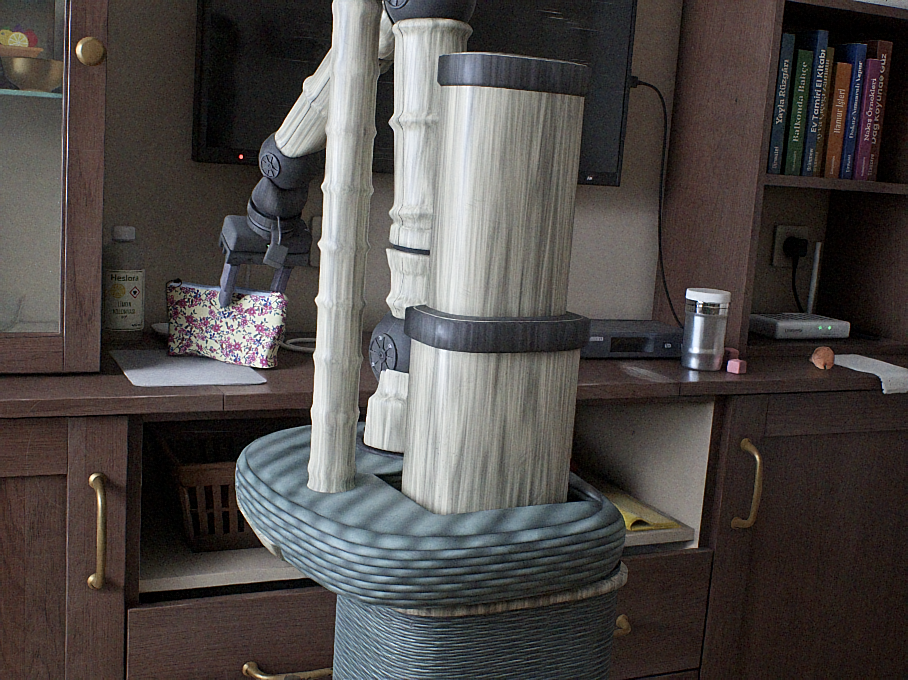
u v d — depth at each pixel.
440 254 1.108
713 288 2.017
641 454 1.960
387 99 1.784
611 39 1.929
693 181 2.066
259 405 1.440
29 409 1.324
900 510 1.983
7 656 1.386
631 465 1.988
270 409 1.448
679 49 2.100
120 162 1.731
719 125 1.998
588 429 2.114
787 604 1.911
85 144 1.404
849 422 1.883
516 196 1.085
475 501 1.110
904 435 1.953
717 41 2.000
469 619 1.075
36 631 1.396
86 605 1.408
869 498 1.946
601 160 1.964
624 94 1.962
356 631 1.138
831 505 1.912
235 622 1.494
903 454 1.961
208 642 1.484
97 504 1.354
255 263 1.516
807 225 2.306
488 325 1.073
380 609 1.092
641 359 1.871
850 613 1.978
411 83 1.224
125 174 1.738
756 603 1.881
